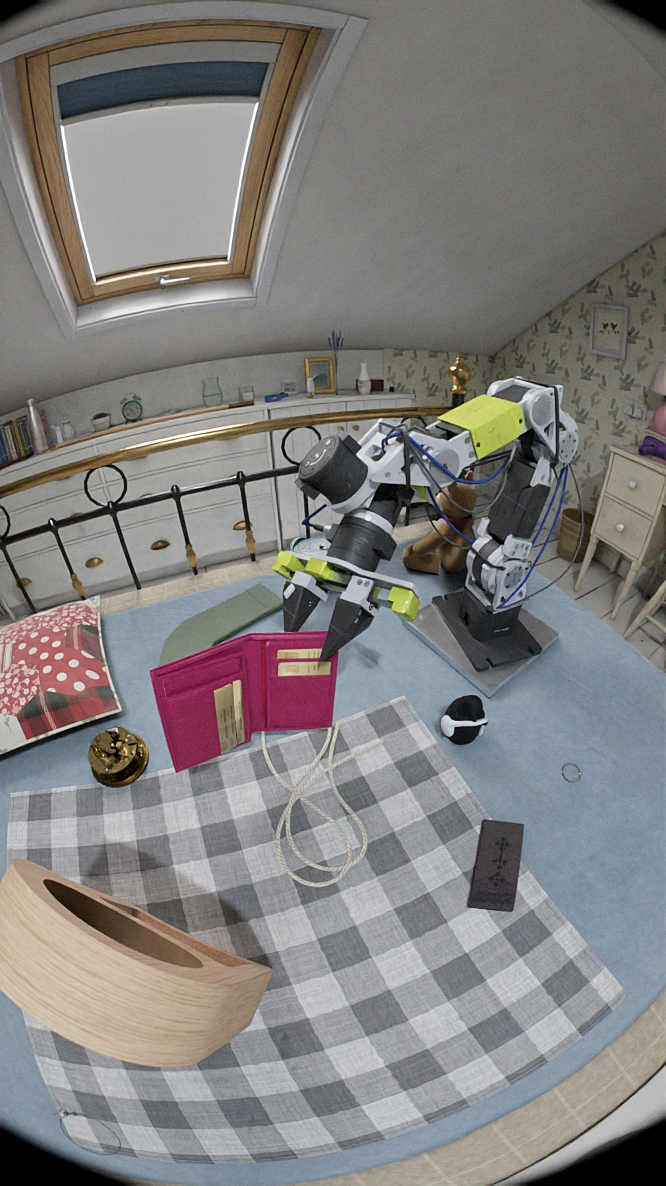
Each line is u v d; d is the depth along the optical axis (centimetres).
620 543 129.1
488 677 50.0
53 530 62.6
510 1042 11.0
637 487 114.4
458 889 27.5
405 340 185.7
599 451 165.7
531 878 26.7
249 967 18.5
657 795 30.0
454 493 64.8
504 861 28.6
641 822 27.9
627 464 116.0
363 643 59.8
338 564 36.3
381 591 71.2
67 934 8.9
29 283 70.8
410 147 57.7
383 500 37.8
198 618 64.5
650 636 129.4
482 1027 13.5
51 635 50.4
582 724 42.3
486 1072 8.5
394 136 53.4
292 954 22.8
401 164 65.3
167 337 134.6
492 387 39.6
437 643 56.7
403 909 26.4
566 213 78.9
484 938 22.2
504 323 173.5
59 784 36.8
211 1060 11.3
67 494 140.7
